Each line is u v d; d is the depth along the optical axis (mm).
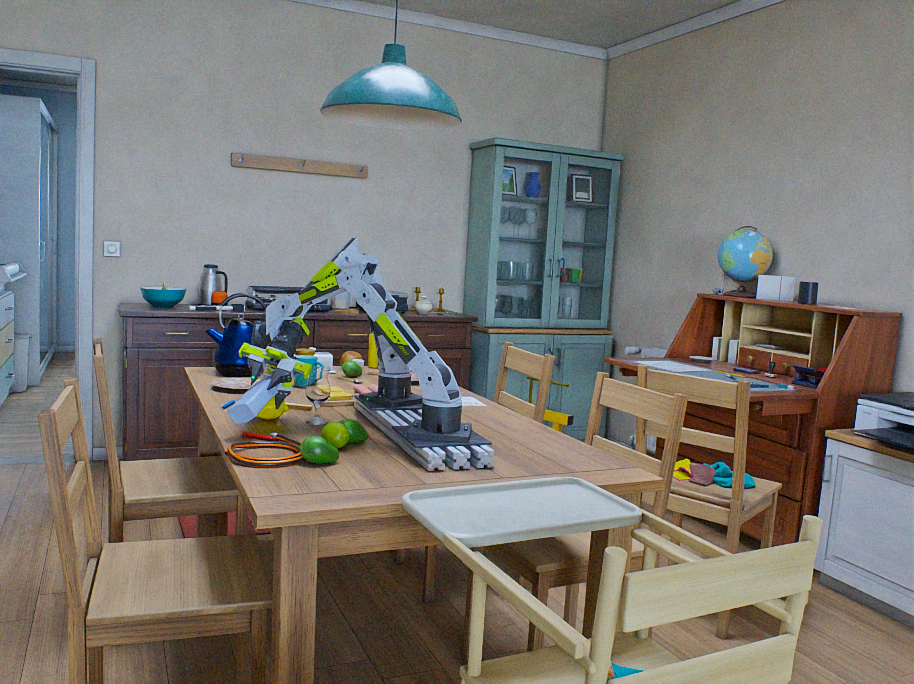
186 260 4125
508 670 1200
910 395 2895
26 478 3684
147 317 3661
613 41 4794
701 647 2442
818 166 3510
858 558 2798
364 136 4442
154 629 1564
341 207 4440
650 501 2664
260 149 4211
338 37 4307
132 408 3682
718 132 4106
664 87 4516
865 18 3275
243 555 1853
